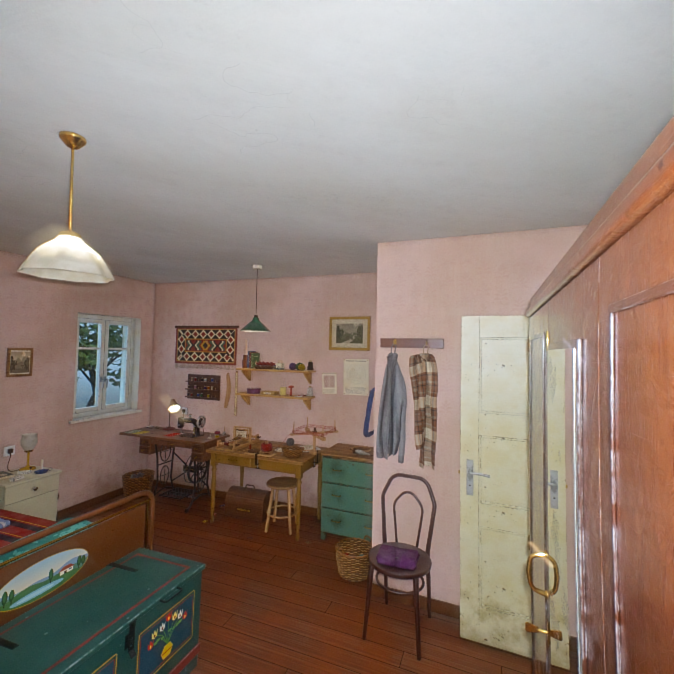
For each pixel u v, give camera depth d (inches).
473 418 98.64
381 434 111.68
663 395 13.41
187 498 182.50
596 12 38.49
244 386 181.54
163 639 79.01
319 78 47.61
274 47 43.09
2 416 141.91
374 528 114.53
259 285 180.78
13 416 145.02
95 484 174.65
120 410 189.92
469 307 107.39
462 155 65.00
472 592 97.31
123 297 186.18
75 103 54.32
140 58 45.49
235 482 181.16
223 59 45.08
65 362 161.65
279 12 38.79
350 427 162.12
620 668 18.02
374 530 114.51
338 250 127.09
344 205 87.90
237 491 164.97
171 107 54.21
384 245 116.78
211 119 56.61
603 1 37.37
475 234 107.23
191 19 39.97
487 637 95.82
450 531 106.97
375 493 114.81
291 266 153.14
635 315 15.94
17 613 75.63
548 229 101.30
